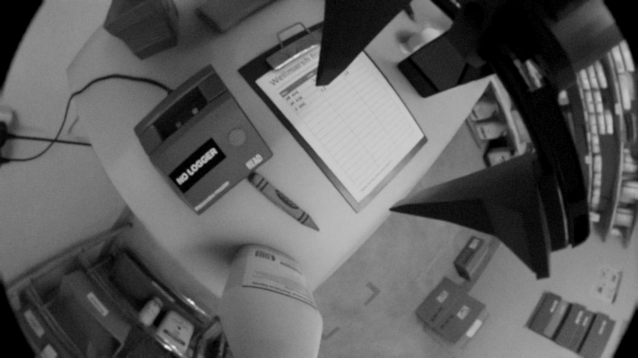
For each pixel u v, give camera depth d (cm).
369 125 25.8
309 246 25.5
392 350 149.8
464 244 158.4
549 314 66.4
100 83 15.0
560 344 39.7
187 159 17.4
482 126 141.1
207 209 21.8
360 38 9.2
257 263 18.4
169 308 82.3
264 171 23.3
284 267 20.2
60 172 22.1
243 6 18.3
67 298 29.6
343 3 6.6
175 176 17.3
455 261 154.7
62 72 10.2
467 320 108.1
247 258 19.1
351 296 129.6
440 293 144.9
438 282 153.5
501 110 133.8
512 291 114.6
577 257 71.3
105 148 16.8
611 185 44.2
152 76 18.0
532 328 72.1
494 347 90.2
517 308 99.1
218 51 20.2
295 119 23.3
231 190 22.5
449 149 142.2
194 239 21.6
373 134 26.1
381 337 142.9
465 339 104.2
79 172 30.8
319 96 23.7
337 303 127.3
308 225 24.0
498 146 162.9
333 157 24.9
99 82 14.9
